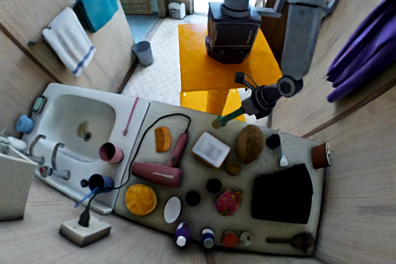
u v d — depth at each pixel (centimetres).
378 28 26.5
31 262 12.6
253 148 51.1
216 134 62.4
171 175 50.3
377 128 33.9
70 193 48.6
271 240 47.6
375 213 27.6
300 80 28.9
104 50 114.8
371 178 32.8
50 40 58.5
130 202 49.3
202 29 78.9
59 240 21.8
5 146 23.8
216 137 62.0
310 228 49.4
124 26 127.6
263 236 49.5
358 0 38.5
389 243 19.7
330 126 59.5
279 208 50.4
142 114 65.4
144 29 196.1
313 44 22.2
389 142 28.6
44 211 28.9
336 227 40.6
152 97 157.4
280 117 122.0
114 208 52.9
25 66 55.3
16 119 57.6
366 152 37.1
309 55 23.4
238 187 55.7
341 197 43.4
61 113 77.2
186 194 55.1
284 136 62.0
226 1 48.0
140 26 199.1
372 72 35.2
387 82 30.4
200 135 62.3
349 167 43.6
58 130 76.6
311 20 19.5
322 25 70.2
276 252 47.2
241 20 51.4
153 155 59.7
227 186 55.9
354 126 44.7
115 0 91.3
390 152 27.8
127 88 161.7
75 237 23.7
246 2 46.3
